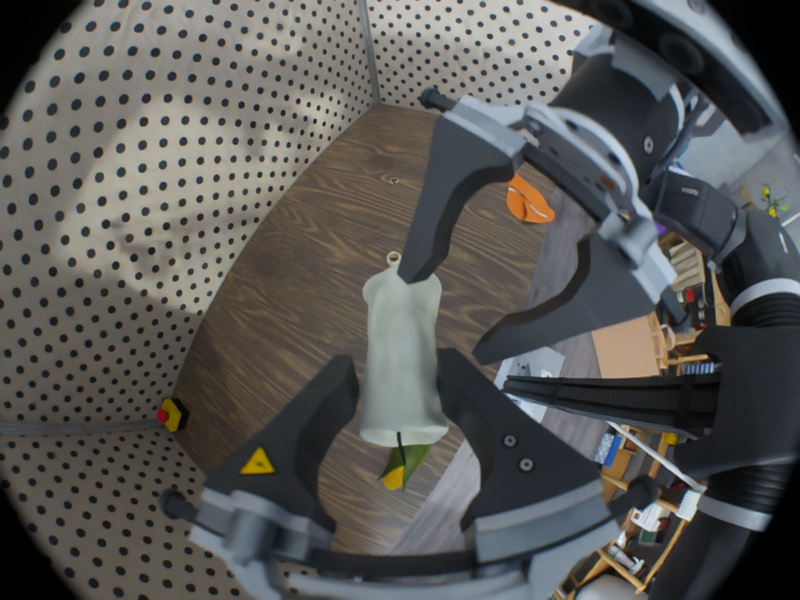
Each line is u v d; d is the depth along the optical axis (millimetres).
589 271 70
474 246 514
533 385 486
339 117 616
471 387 85
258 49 257
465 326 466
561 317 79
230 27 170
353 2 305
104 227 191
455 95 566
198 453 415
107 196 175
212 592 115
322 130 592
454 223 118
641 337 746
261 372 470
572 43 228
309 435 75
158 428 402
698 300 672
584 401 294
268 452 61
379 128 666
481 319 467
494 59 389
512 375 637
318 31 323
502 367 690
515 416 68
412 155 612
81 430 157
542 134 66
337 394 93
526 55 331
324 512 51
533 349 88
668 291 55
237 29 184
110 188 174
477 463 1001
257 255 556
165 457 340
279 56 308
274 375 466
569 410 339
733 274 70
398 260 491
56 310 123
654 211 144
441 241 112
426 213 103
